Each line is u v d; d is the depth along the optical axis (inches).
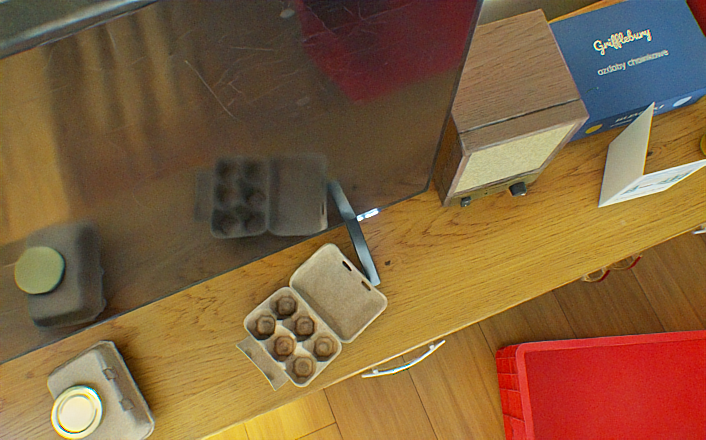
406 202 34.41
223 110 15.24
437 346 35.40
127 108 13.43
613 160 33.53
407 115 20.66
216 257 27.57
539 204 34.21
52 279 21.63
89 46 11.05
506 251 33.50
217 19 11.81
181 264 26.37
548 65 26.39
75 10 10.33
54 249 19.17
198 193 19.65
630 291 52.99
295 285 32.44
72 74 11.59
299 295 31.83
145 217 19.73
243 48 13.07
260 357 30.78
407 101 19.51
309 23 13.20
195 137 15.98
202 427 31.27
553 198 34.29
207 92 14.14
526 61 26.47
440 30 15.92
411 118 21.08
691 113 35.56
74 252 20.08
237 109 15.48
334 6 12.98
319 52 14.49
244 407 31.50
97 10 10.39
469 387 51.04
